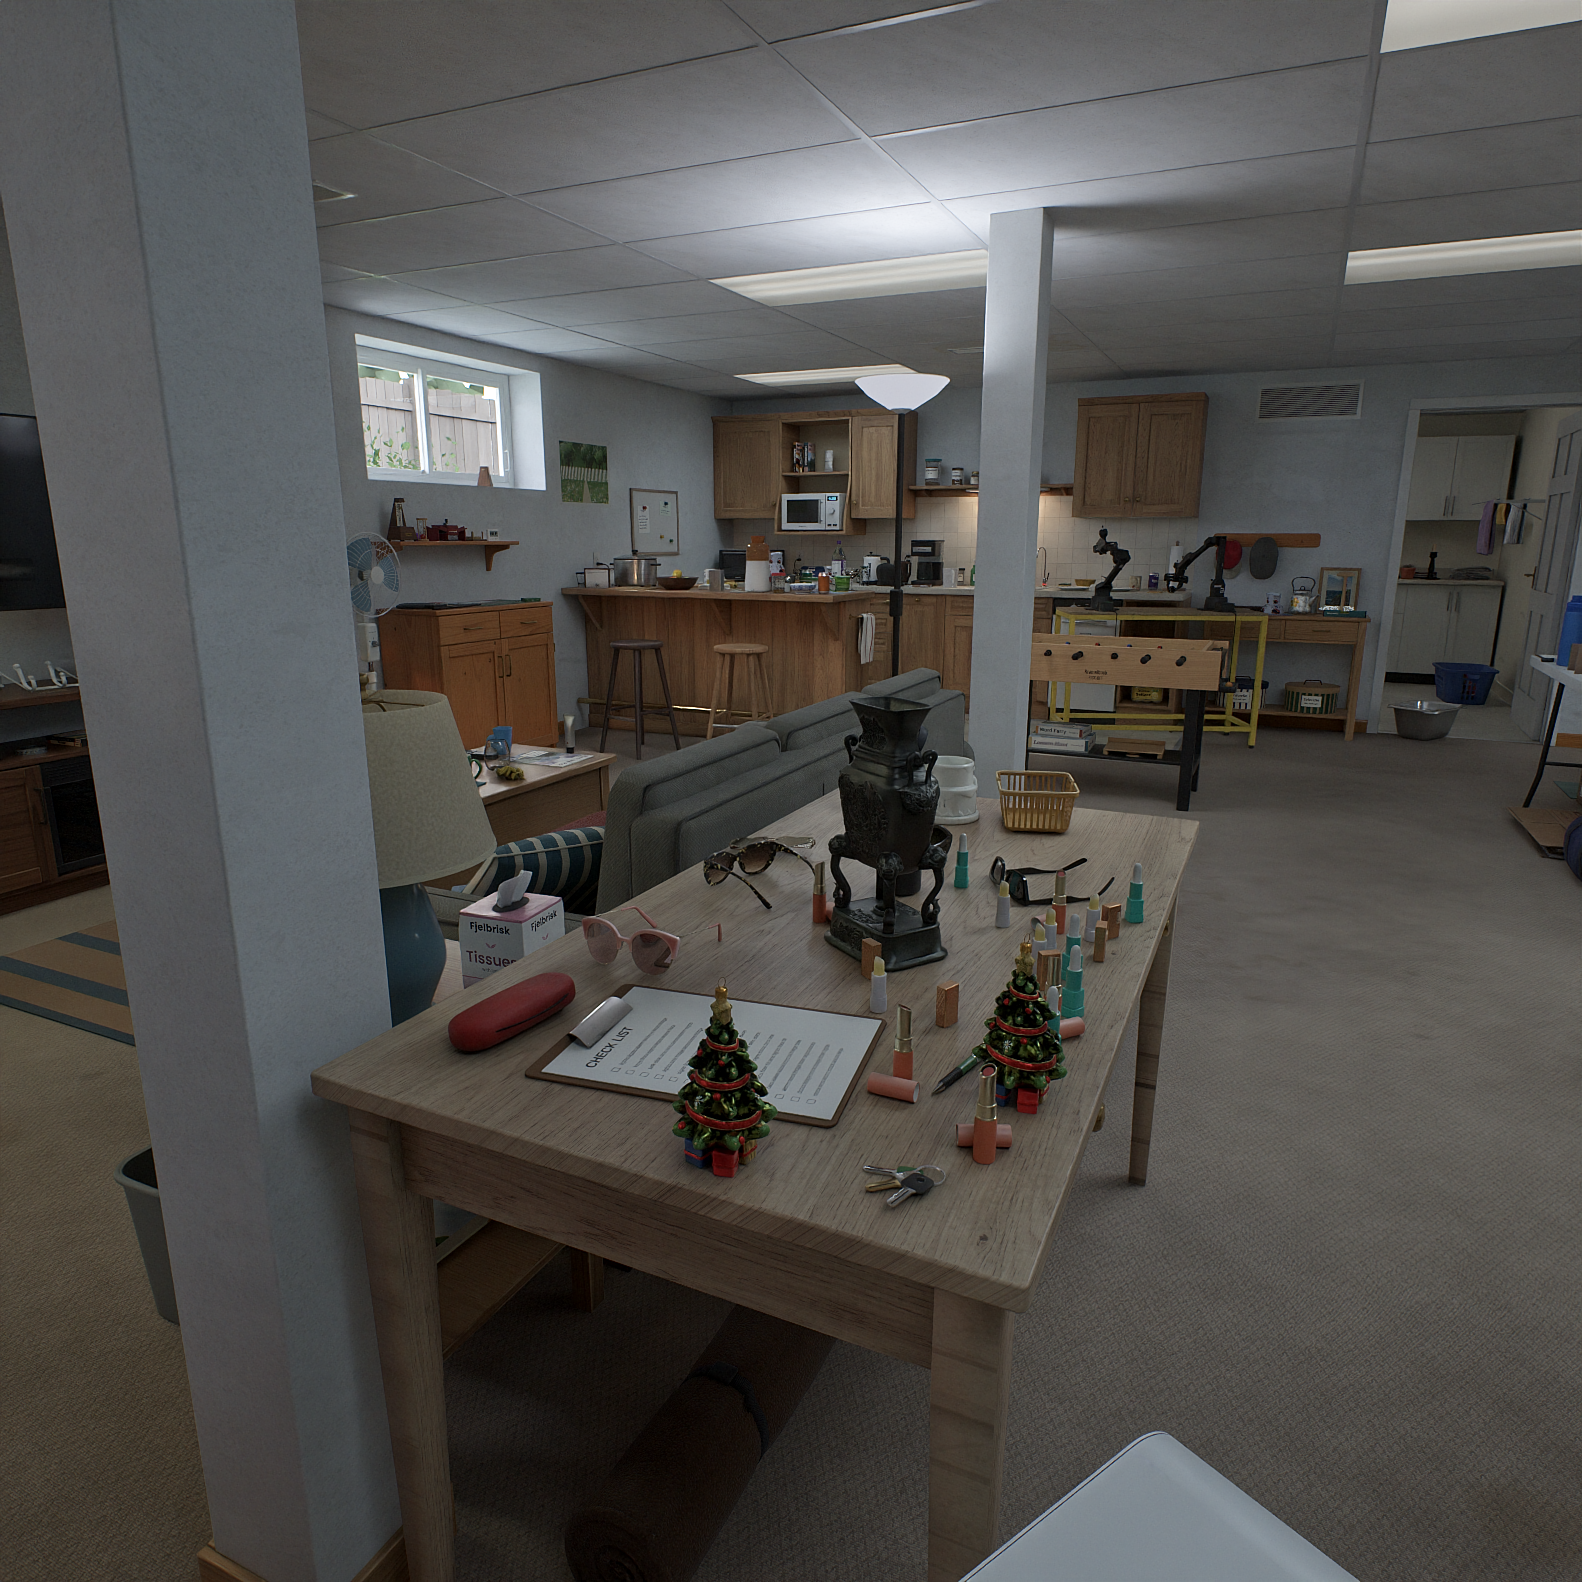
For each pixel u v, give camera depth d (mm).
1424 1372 1643
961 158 3003
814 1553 1347
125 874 1050
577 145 2911
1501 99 2587
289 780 1037
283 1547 1193
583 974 1278
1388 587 6788
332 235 3797
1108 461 7048
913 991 1233
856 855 1344
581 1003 1199
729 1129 865
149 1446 1502
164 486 906
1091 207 3445
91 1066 2573
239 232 931
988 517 3728
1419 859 4261
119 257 871
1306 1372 1642
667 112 2682
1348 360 6412
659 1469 1294
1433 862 4222
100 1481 1447
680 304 4914
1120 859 1740
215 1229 1115
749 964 1309
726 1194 852
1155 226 3654
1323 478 6825
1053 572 7666
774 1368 1492
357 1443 1212
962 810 1945
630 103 2627
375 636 4990
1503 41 2285
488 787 3460
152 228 863
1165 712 7054
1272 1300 1797
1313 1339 1710
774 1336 1516
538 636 5934
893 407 3674
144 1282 1831
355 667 1096
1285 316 5128
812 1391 1602
